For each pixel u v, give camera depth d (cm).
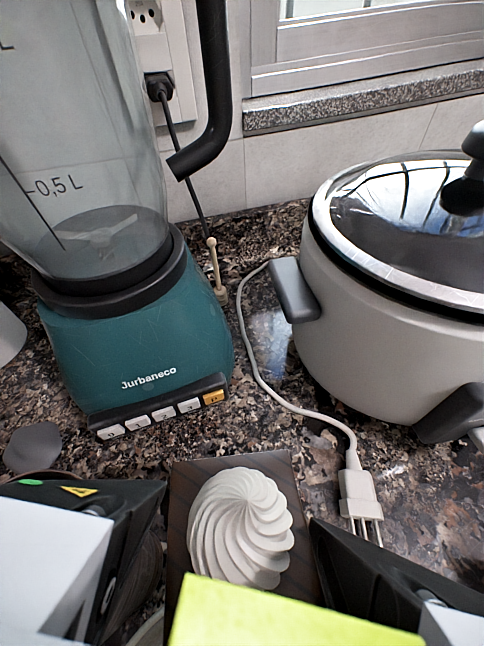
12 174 13.6
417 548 23.1
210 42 16.6
